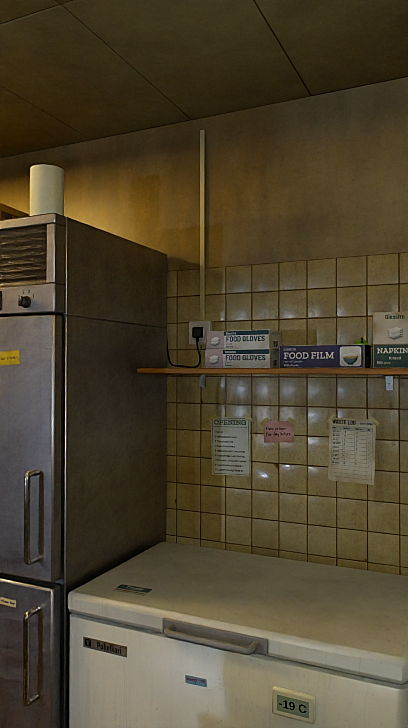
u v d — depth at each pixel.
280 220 2.036
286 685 1.348
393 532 1.863
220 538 2.117
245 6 1.504
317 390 1.973
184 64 1.790
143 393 2.038
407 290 1.855
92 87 1.937
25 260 1.668
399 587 1.651
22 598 1.643
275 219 2.044
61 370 1.660
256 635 1.375
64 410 1.654
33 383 1.636
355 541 1.913
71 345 1.676
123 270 1.925
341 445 1.935
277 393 2.032
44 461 1.616
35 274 1.653
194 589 1.634
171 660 1.475
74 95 1.994
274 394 2.037
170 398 2.211
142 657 1.511
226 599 1.564
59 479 1.628
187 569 1.798
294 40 1.659
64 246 1.649
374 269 1.899
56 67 1.809
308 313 1.990
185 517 2.177
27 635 1.575
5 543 1.672
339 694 1.296
